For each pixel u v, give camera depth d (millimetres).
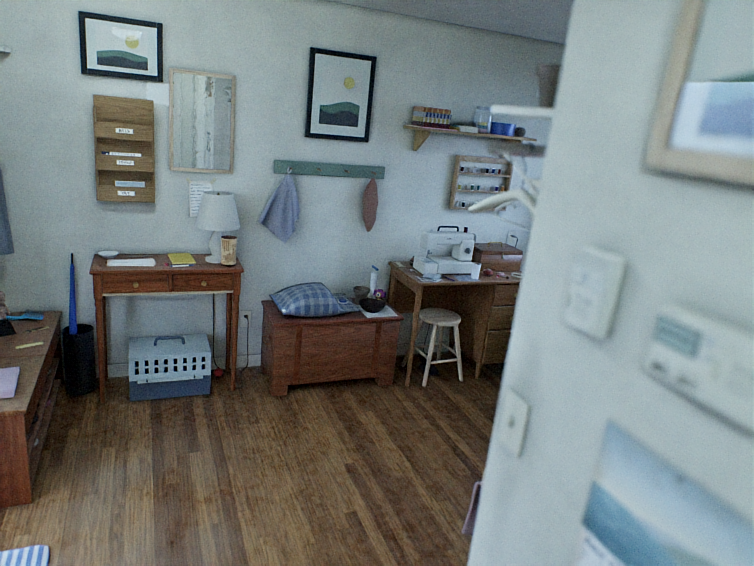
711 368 677
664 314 737
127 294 3027
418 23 3490
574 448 937
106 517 2340
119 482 2553
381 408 3430
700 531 721
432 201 3919
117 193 3084
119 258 3157
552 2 2663
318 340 3425
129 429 2952
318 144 3493
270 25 3178
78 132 2990
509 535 1111
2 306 2829
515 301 3826
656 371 750
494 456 1154
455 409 3512
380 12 3383
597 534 886
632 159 815
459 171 3923
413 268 3790
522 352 1062
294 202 3490
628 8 817
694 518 728
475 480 2840
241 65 3186
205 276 3149
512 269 3992
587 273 861
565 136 944
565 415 956
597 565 887
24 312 3136
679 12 740
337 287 3851
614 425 851
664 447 773
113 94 2995
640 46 799
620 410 844
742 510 673
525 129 4018
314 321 3352
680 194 743
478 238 4160
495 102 3861
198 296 3509
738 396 643
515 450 1078
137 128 3022
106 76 2958
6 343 2758
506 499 1118
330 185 3605
